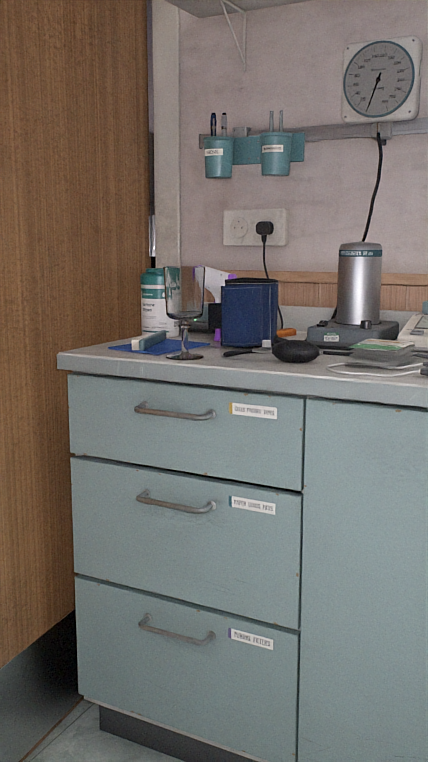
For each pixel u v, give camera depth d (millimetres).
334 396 1179
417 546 1178
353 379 1163
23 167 1410
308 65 1648
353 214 1655
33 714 1573
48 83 1462
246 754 1428
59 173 1517
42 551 1559
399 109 1485
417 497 1165
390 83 1485
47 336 1519
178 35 1771
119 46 1694
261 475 1289
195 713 1445
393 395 1134
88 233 1631
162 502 1353
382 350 1269
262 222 1696
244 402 1281
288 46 1662
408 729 1239
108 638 1519
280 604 1314
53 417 1560
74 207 1574
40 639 1575
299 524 1271
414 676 1218
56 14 1471
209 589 1381
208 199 1816
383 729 1260
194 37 1763
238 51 1686
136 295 1851
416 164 1575
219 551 1356
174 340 1565
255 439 1283
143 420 1388
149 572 1441
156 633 1410
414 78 1463
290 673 1328
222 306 1443
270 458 1275
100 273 1688
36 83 1428
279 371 1225
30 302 1459
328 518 1243
